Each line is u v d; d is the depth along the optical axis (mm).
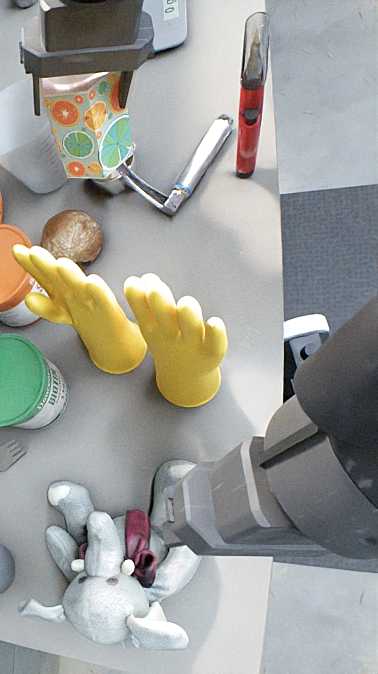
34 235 692
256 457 206
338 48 1170
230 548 228
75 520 601
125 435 613
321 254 1207
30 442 682
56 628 649
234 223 548
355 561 1143
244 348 541
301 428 161
